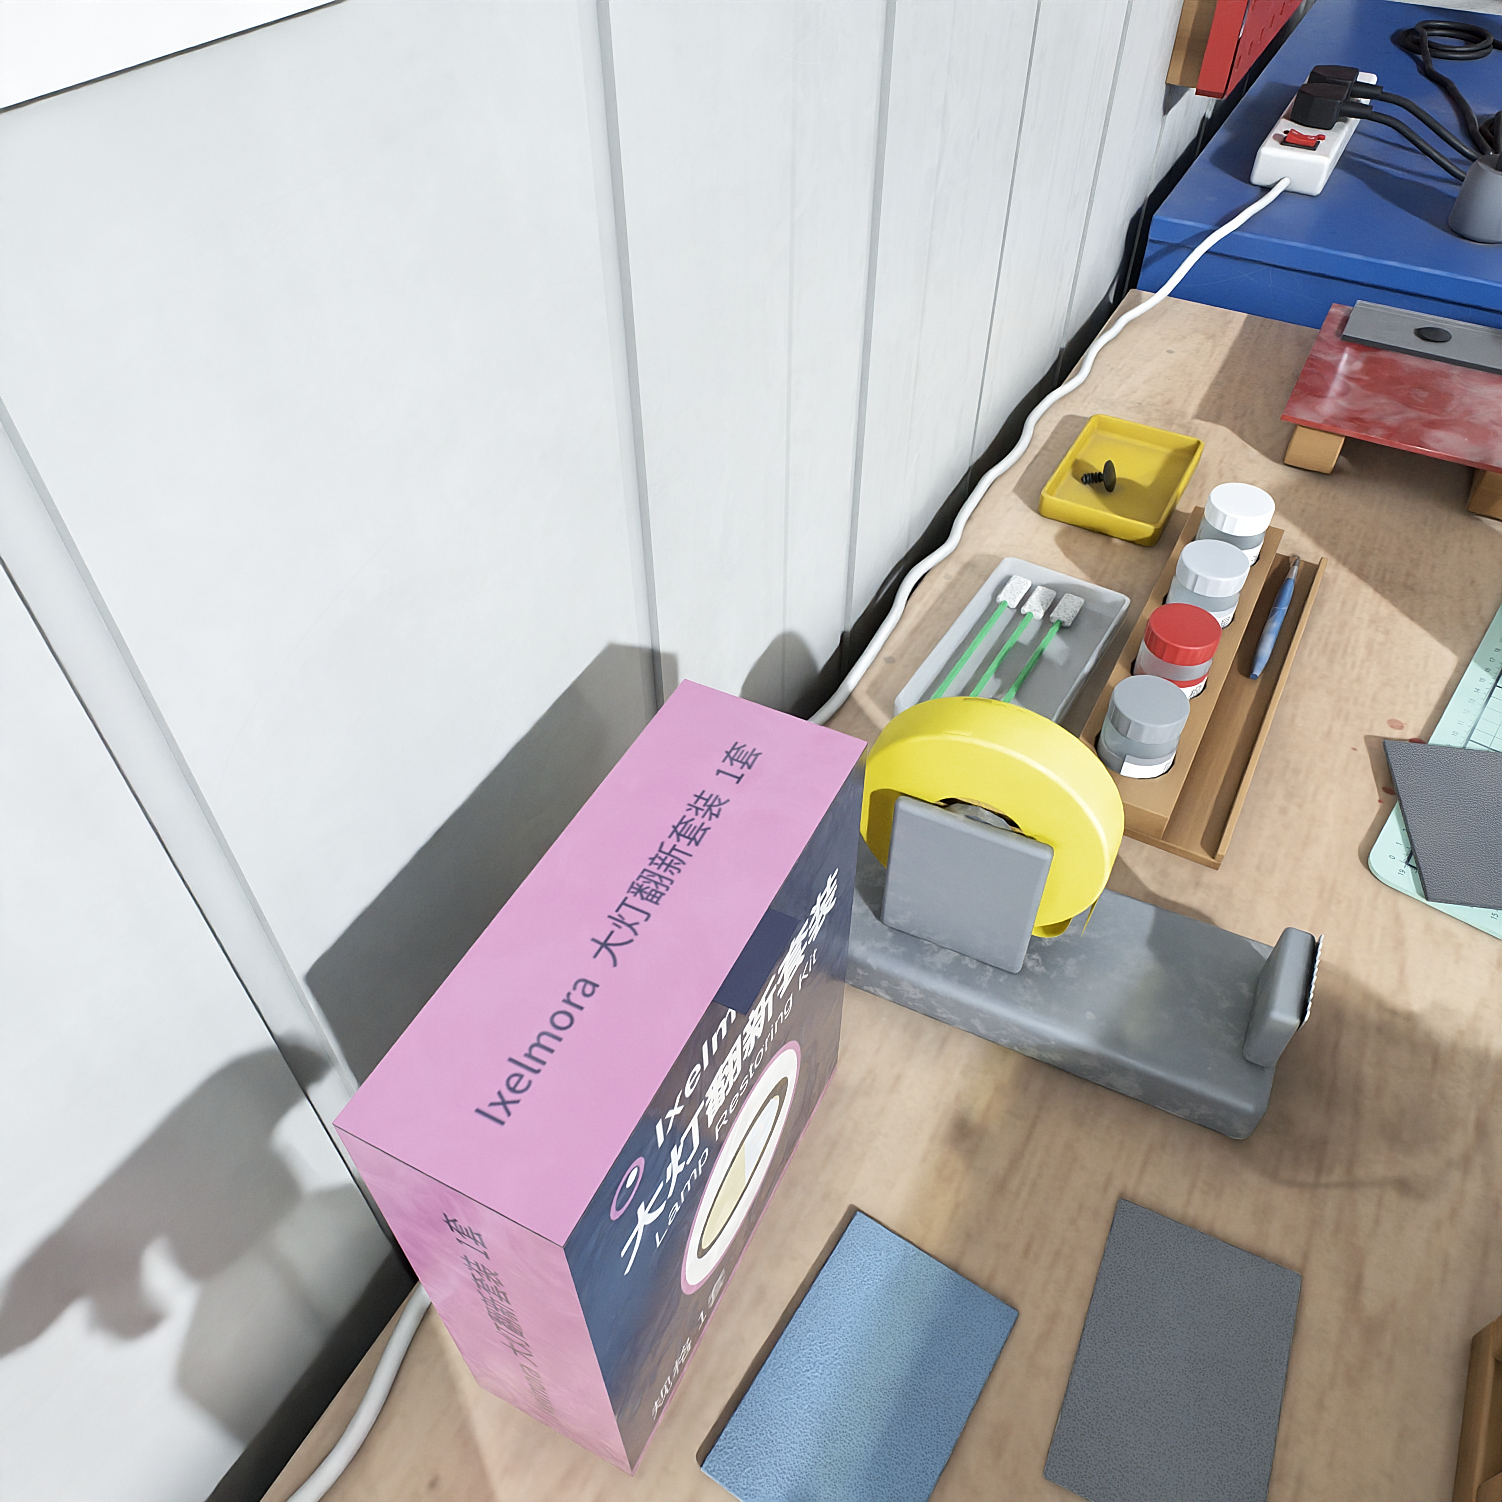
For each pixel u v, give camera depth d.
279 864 0.309
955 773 0.428
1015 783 0.418
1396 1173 0.448
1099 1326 0.408
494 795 0.393
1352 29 1.248
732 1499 0.375
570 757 0.431
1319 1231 0.433
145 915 0.274
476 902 0.407
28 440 0.210
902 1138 0.458
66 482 0.219
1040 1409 0.393
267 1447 0.411
